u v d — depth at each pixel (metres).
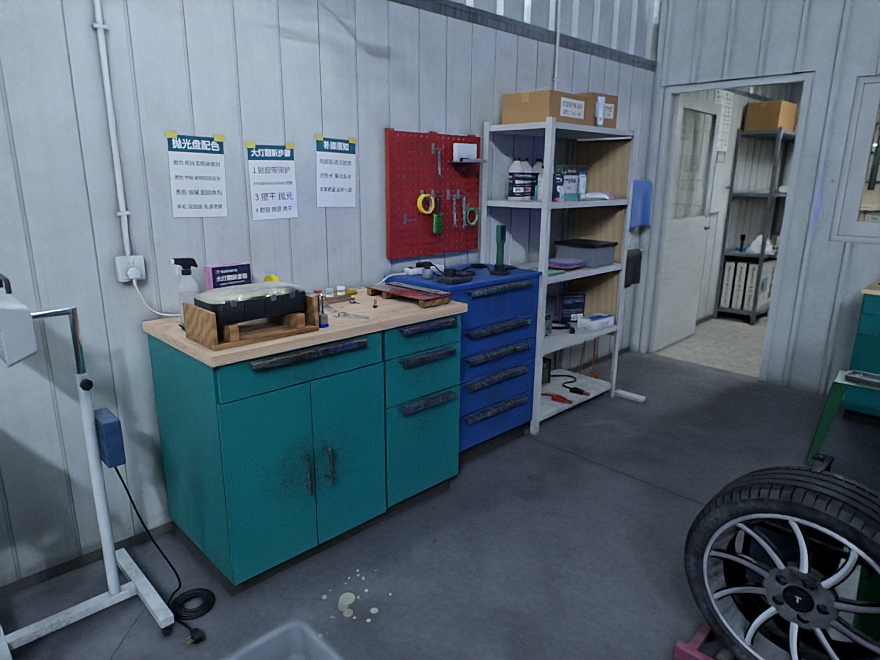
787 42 3.821
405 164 2.872
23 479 2.019
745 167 6.076
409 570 2.203
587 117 3.285
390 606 2.018
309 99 2.503
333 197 2.673
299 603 2.028
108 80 1.958
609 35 4.089
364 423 2.262
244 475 1.936
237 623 1.935
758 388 4.147
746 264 5.957
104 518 1.876
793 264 4.014
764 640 1.681
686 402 3.877
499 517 2.550
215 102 2.233
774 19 3.851
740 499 1.597
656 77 4.459
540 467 2.992
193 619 1.951
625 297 4.792
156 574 2.169
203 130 2.222
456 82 3.069
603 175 3.738
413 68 2.857
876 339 3.402
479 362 2.818
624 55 4.115
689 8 4.210
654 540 2.398
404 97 2.852
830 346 3.924
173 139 2.151
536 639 1.879
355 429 2.236
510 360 3.046
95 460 1.824
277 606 2.013
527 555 2.296
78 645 1.840
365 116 2.716
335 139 2.625
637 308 4.892
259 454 1.961
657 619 1.969
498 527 2.477
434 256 3.192
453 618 1.965
